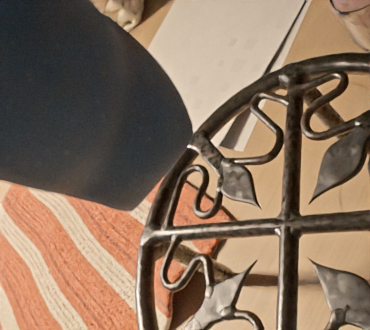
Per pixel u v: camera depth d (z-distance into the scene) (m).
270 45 0.451
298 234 0.228
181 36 0.561
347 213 0.214
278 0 0.473
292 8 0.453
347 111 0.367
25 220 0.619
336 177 0.226
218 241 0.392
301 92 0.263
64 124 0.053
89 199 0.067
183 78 0.524
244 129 0.431
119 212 0.497
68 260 0.519
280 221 0.234
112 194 0.069
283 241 0.228
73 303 0.483
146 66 0.071
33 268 0.559
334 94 0.247
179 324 0.388
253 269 0.363
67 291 0.496
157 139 0.070
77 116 0.054
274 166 0.391
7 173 0.052
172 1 0.613
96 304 0.459
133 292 0.431
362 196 0.329
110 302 0.447
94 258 0.490
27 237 0.596
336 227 0.215
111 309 0.442
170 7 0.610
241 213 0.393
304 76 0.269
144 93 0.068
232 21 0.508
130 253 0.456
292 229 0.228
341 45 0.398
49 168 0.056
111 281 0.459
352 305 0.195
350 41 0.393
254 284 0.357
